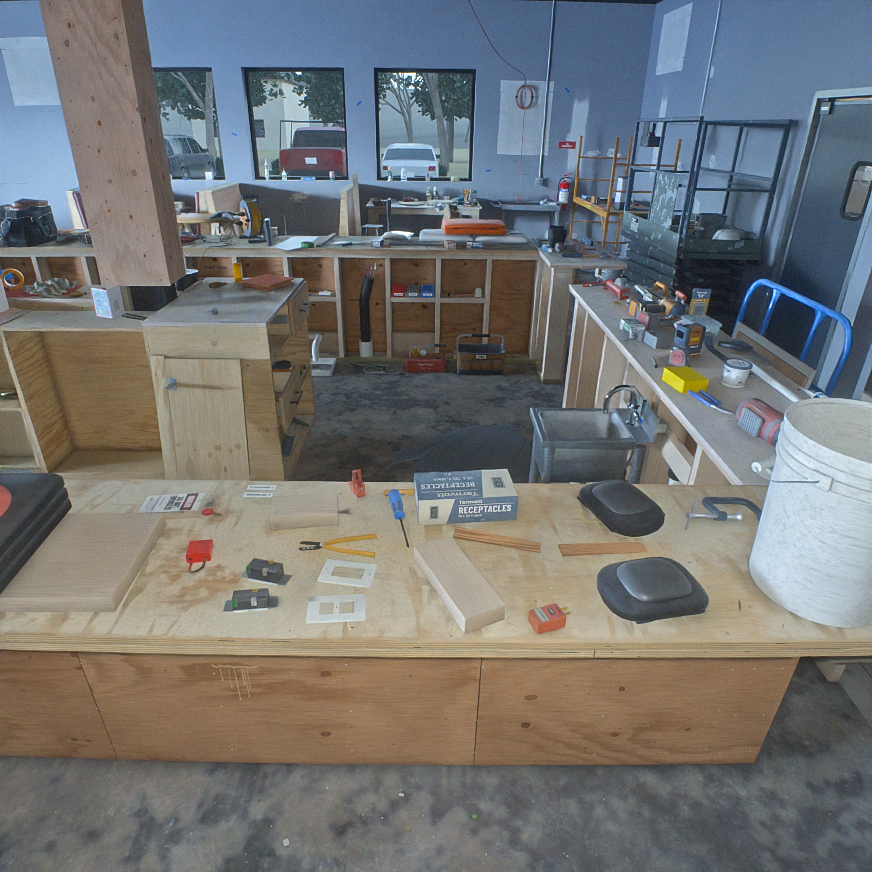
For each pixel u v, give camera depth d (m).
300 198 8.687
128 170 2.665
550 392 4.539
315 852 1.633
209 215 7.394
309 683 1.686
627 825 1.707
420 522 1.420
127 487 1.554
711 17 6.064
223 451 2.831
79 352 3.042
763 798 1.775
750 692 1.711
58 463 3.158
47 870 1.569
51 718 1.763
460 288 4.931
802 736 1.963
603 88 8.035
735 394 2.156
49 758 1.860
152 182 2.695
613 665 1.655
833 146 4.278
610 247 9.016
